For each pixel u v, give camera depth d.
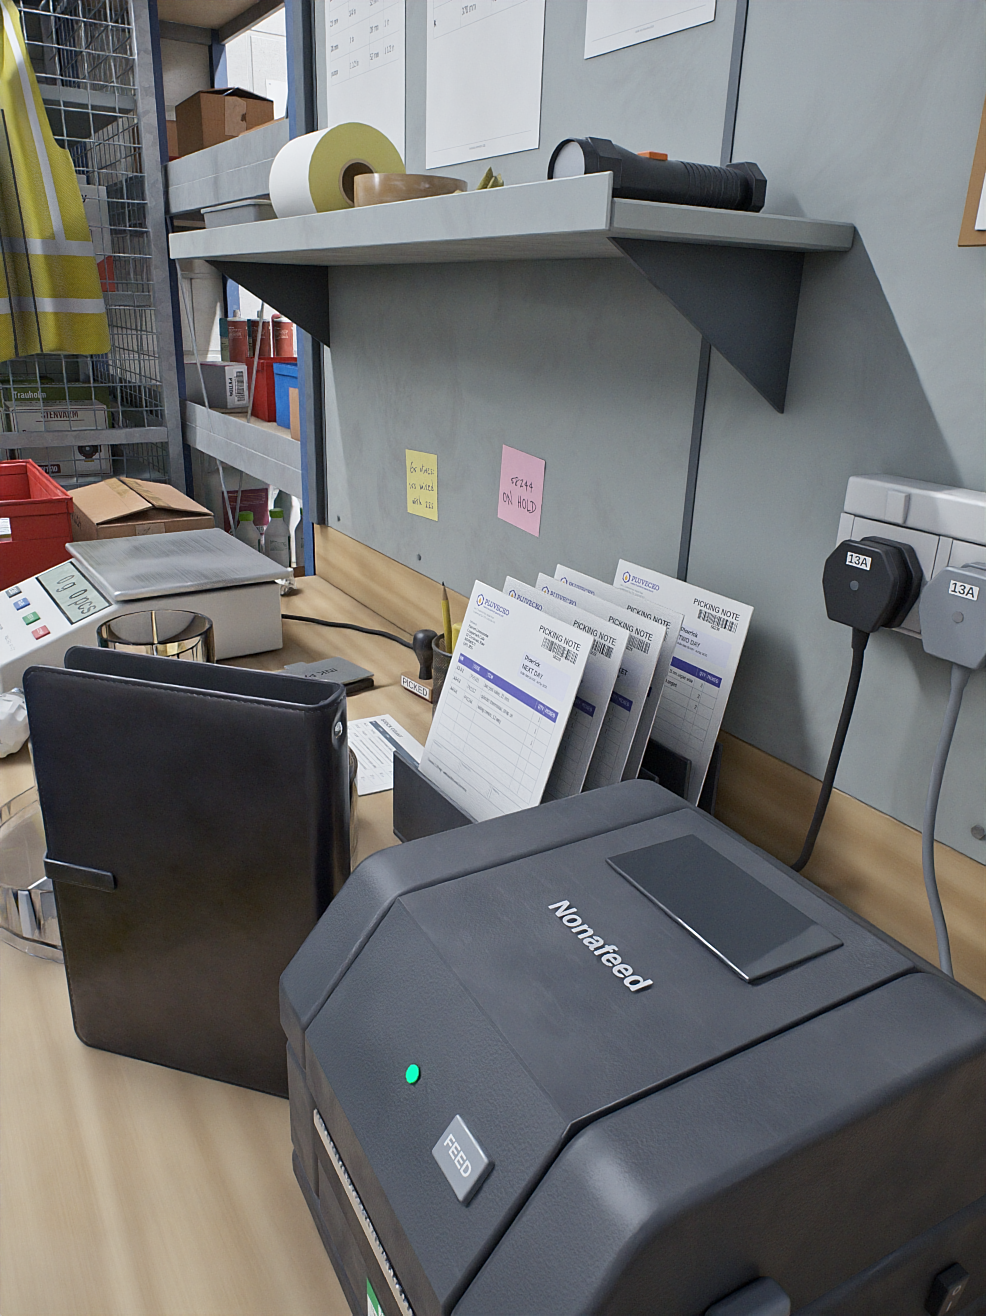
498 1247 0.288
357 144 0.895
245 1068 0.515
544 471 0.920
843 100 0.589
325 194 0.894
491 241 0.627
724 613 0.692
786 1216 0.293
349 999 0.387
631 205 0.504
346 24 1.114
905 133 0.559
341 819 0.462
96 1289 0.414
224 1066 0.519
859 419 0.615
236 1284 0.418
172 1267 0.425
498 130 0.894
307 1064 0.398
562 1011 0.335
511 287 0.918
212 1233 0.441
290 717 0.432
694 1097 0.299
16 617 1.079
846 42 0.581
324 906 0.466
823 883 0.704
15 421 1.985
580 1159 0.283
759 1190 0.280
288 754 0.439
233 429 1.810
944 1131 0.327
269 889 0.469
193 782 0.460
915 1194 0.332
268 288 1.232
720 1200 0.271
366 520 1.287
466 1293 0.288
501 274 0.929
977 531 0.526
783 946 0.366
